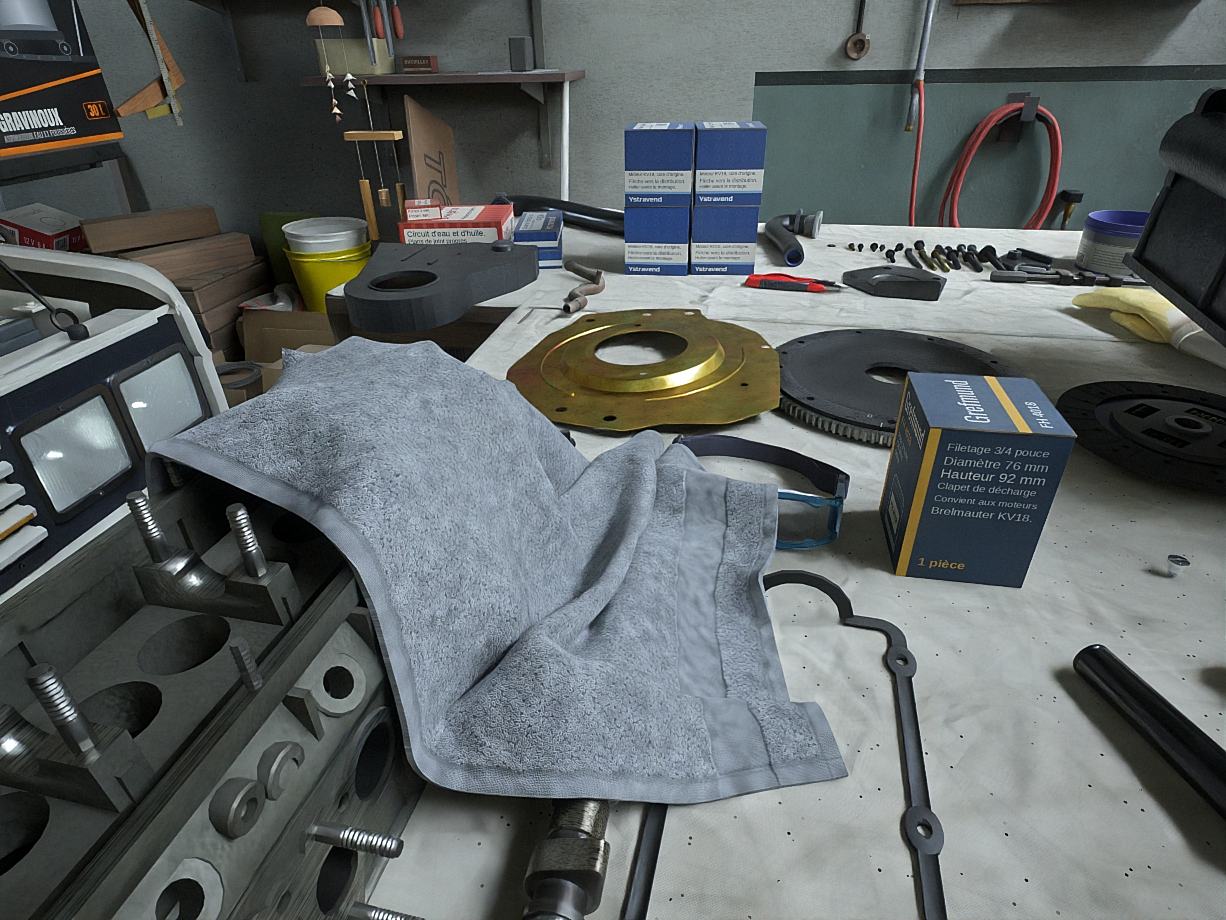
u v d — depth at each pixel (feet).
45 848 0.726
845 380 2.446
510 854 1.095
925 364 2.552
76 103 6.496
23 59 5.982
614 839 1.112
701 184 3.572
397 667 1.017
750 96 7.362
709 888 1.045
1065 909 1.010
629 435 2.263
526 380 2.628
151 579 1.014
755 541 1.635
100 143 6.591
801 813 1.143
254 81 8.133
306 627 0.892
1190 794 1.159
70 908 0.603
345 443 1.113
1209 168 2.181
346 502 1.027
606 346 2.937
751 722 1.255
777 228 4.264
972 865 1.066
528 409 1.520
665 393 2.422
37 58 6.104
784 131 7.473
